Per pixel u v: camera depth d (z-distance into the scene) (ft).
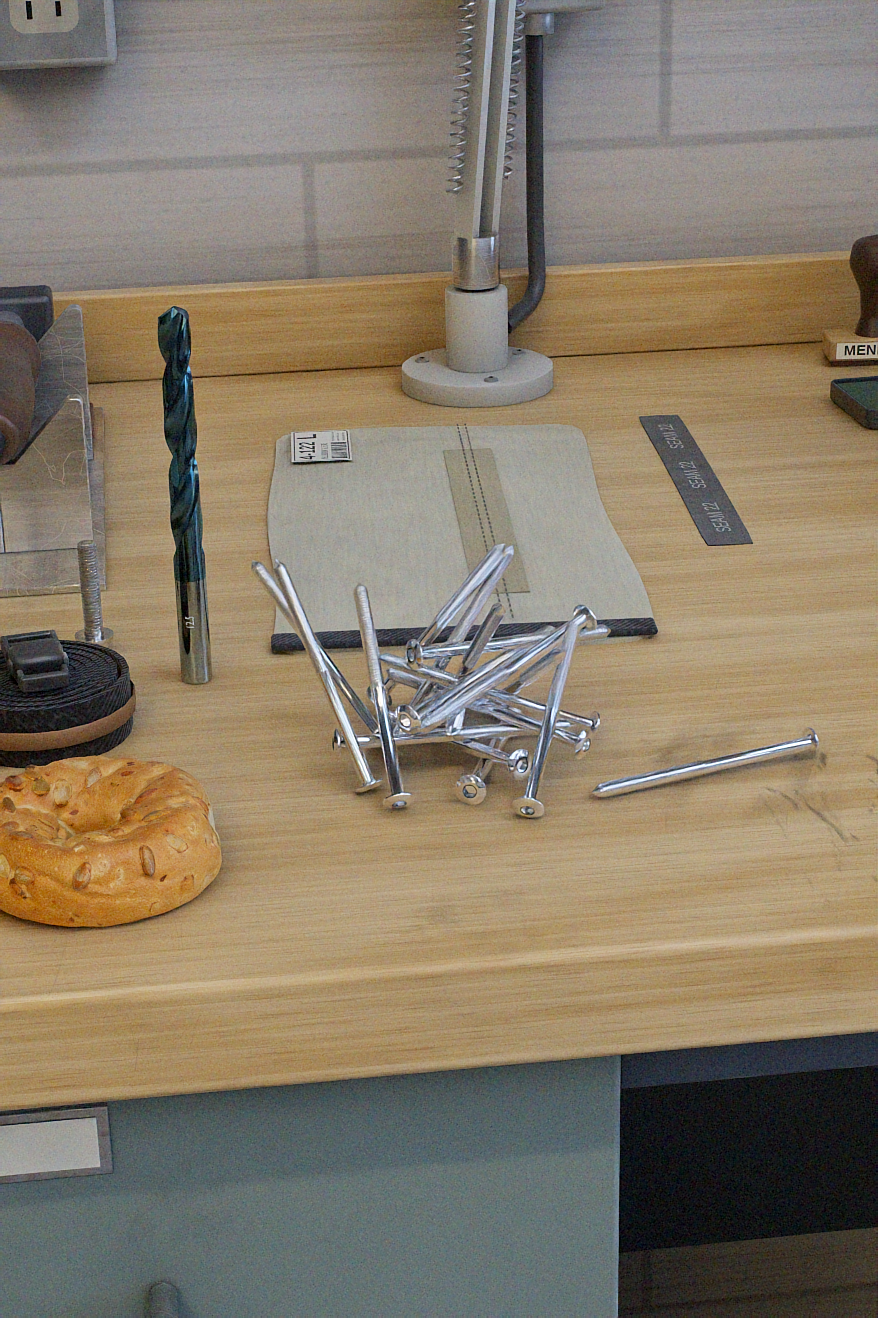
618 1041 2.503
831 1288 5.564
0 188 4.344
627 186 4.496
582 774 2.845
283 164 4.395
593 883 2.594
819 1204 5.214
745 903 2.546
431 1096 2.607
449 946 2.474
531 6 4.176
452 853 2.665
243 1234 2.644
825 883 2.583
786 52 4.439
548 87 4.405
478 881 2.603
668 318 4.510
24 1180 2.573
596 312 4.487
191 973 2.435
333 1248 2.667
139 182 4.373
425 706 2.795
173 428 2.993
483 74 4.072
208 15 4.275
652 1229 5.180
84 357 3.887
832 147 4.520
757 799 2.774
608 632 2.973
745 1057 2.729
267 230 4.438
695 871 2.614
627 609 3.299
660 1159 5.112
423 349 4.470
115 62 4.136
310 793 2.813
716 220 4.544
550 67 4.391
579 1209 2.691
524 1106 2.628
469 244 4.207
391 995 2.445
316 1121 2.600
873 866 2.616
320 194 4.425
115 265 4.425
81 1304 2.651
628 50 4.398
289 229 4.443
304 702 3.057
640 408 4.202
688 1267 5.486
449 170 4.440
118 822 2.651
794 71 4.454
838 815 2.732
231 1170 2.610
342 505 3.717
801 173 4.531
